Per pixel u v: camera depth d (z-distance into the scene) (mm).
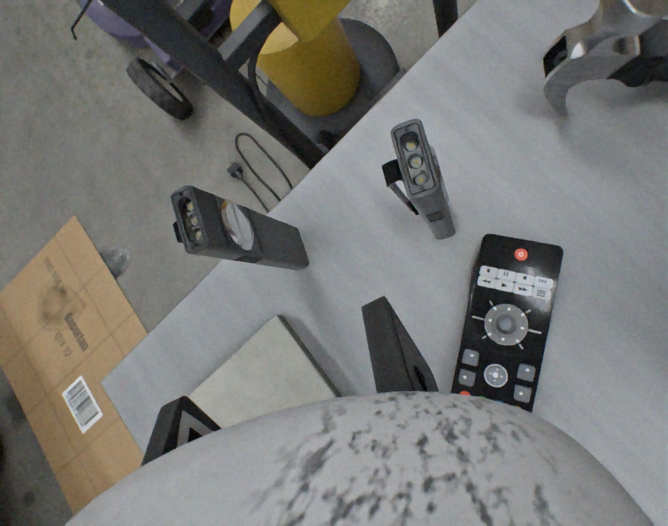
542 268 289
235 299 370
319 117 1101
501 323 291
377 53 1082
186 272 1326
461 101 330
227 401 350
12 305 1512
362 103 1074
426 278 325
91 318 1408
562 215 302
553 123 309
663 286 281
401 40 1193
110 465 1336
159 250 1362
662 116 290
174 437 71
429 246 326
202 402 357
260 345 346
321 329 345
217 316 374
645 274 284
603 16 211
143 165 1409
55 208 1501
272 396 339
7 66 1631
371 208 342
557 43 249
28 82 1594
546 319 285
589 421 286
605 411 284
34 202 1532
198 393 358
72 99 1525
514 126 317
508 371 288
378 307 67
